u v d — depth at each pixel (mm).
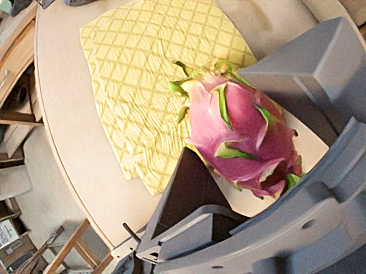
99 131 198
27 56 396
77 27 205
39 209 1103
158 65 189
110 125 192
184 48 189
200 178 99
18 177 955
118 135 192
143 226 192
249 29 198
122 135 192
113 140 191
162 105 188
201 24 189
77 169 197
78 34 204
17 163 1127
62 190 1103
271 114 79
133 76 189
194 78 109
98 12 205
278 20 198
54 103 201
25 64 424
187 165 103
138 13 191
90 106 199
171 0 190
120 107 187
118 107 187
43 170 1113
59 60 204
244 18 199
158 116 187
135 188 194
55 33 207
